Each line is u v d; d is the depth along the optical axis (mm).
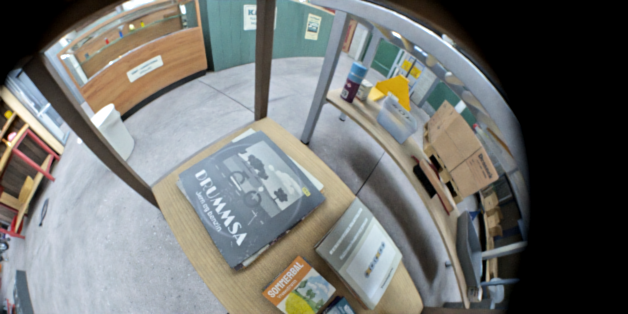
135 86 759
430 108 1388
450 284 394
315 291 324
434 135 736
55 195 656
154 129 846
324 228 414
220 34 800
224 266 375
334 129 851
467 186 466
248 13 677
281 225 397
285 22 894
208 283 357
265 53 313
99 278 475
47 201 608
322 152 768
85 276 458
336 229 376
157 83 891
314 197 427
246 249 374
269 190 432
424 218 628
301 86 1062
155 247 572
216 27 712
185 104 941
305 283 332
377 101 1155
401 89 877
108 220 604
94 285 452
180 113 897
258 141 499
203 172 452
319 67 1366
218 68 1147
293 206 416
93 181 701
